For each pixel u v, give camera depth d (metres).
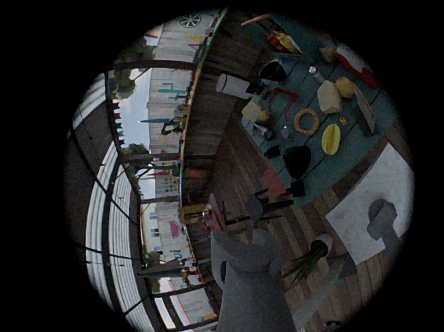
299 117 0.416
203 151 2.902
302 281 1.130
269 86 0.520
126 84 3.406
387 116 0.126
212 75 1.456
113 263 1.158
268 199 1.655
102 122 1.118
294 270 0.713
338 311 0.546
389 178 0.194
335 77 0.232
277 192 0.949
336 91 0.233
